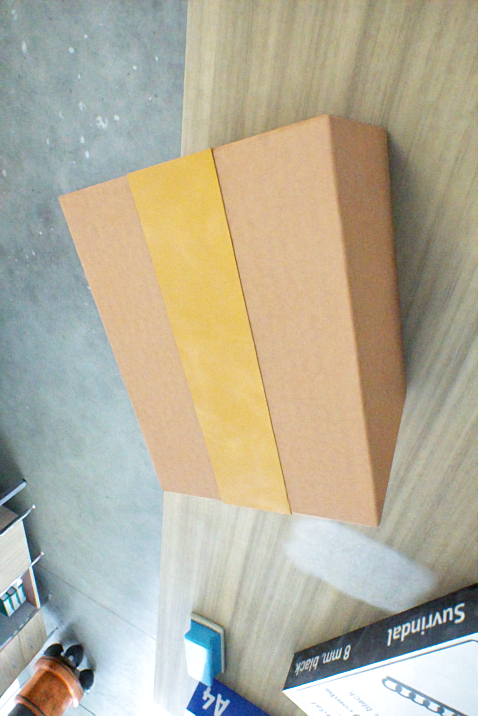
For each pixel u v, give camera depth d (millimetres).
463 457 343
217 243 190
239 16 279
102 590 2878
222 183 177
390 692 436
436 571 406
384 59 255
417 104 257
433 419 341
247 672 653
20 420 2388
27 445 2475
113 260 222
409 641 409
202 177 180
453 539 381
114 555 2587
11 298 1952
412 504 385
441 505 372
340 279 173
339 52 264
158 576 2460
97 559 2711
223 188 178
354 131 185
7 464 2693
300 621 536
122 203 204
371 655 440
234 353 212
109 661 3395
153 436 270
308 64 274
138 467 2084
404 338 323
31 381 2172
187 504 535
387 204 266
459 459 345
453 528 376
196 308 211
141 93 1261
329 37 263
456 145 258
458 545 382
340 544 447
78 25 1256
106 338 1786
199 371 228
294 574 502
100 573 2779
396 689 430
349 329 180
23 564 2871
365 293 199
